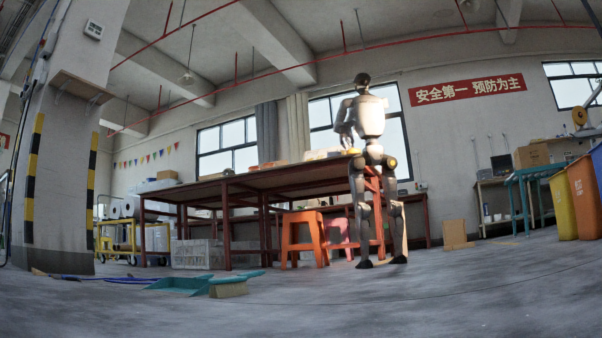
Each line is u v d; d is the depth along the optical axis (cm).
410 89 557.6
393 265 196.1
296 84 625.0
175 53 581.4
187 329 50.8
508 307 41.6
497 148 481.2
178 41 544.9
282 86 661.6
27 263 112.5
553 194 130.5
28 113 143.1
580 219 97.0
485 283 69.7
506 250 155.2
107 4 177.9
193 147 727.4
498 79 494.0
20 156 137.3
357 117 217.6
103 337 37.5
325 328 51.3
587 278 39.0
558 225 126.3
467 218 485.0
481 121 498.9
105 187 825.6
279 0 474.2
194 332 49.0
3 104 377.6
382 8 501.8
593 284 33.7
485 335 32.1
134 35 495.2
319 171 282.1
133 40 492.1
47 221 131.9
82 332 37.2
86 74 166.0
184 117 757.7
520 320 33.1
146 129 798.5
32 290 63.1
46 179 134.9
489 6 460.9
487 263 113.4
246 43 586.2
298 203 603.7
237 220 618.2
